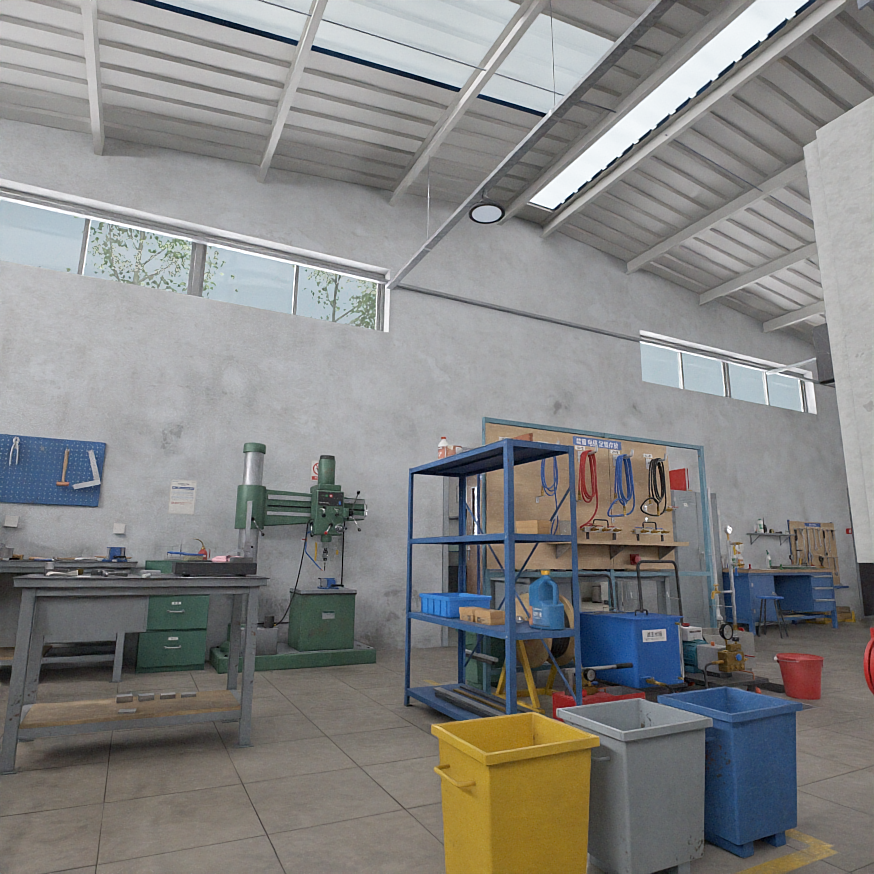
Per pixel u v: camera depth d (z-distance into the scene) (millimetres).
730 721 1824
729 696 2207
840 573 9502
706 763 1906
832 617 8189
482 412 6934
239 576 3150
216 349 5691
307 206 6386
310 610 5035
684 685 3701
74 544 4892
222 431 5584
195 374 5564
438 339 6838
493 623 3114
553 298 7742
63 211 5259
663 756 1698
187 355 5561
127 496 5131
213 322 5723
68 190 5339
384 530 6138
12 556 4568
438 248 7061
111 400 5205
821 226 675
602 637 3838
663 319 8634
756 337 9574
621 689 3553
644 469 4906
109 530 5024
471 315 7106
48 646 4589
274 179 6268
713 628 4900
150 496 5212
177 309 5592
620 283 8359
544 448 3058
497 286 7360
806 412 9850
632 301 8405
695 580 7482
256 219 6100
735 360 9477
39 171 5257
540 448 3046
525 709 3190
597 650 3866
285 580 5606
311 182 6458
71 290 5211
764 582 7624
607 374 7938
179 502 5306
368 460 6193
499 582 4800
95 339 5231
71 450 4983
